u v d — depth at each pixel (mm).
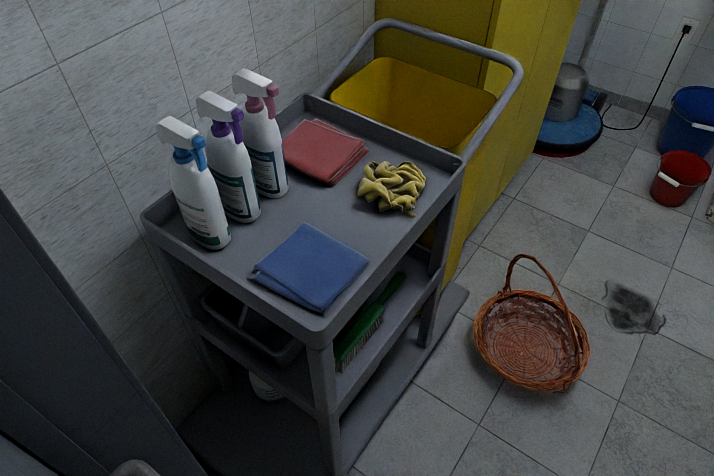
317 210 1055
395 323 1261
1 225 411
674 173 2270
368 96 1410
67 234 925
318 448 1420
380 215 1045
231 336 1241
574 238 2120
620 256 2056
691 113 2440
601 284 1968
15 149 782
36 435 527
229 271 955
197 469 906
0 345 459
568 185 2325
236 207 997
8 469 377
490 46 1282
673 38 2368
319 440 1434
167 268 1072
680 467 1533
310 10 1200
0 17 689
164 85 955
